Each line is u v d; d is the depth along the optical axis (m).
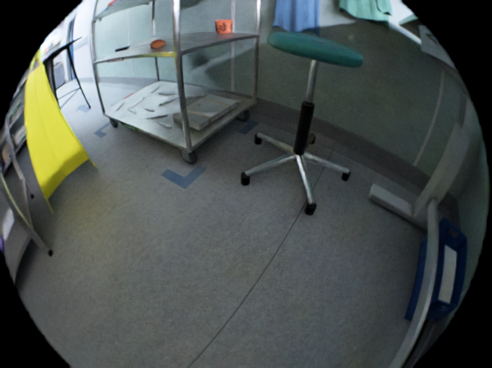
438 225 0.530
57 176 0.786
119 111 1.164
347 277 0.664
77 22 1.452
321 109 1.099
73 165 0.866
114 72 1.888
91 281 0.610
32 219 0.745
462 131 0.353
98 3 1.046
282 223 0.822
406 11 0.287
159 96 1.261
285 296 0.634
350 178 0.988
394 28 0.485
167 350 0.488
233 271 0.695
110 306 0.560
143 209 0.851
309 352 0.491
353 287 0.635
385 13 0.410
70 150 0.810
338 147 1.149
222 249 0.749
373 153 1.064
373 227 0.800
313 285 0.655
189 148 0.880
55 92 0.939
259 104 1.307
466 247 0.421
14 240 0.423
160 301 0.606
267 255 0.735
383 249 0.726
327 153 1.107
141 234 0.772
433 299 0.362
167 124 0.996
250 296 0.637
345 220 0.828
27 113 0.430
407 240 0.741
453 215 0.761
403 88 0.706
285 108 1.226
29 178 0.979
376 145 1.020
